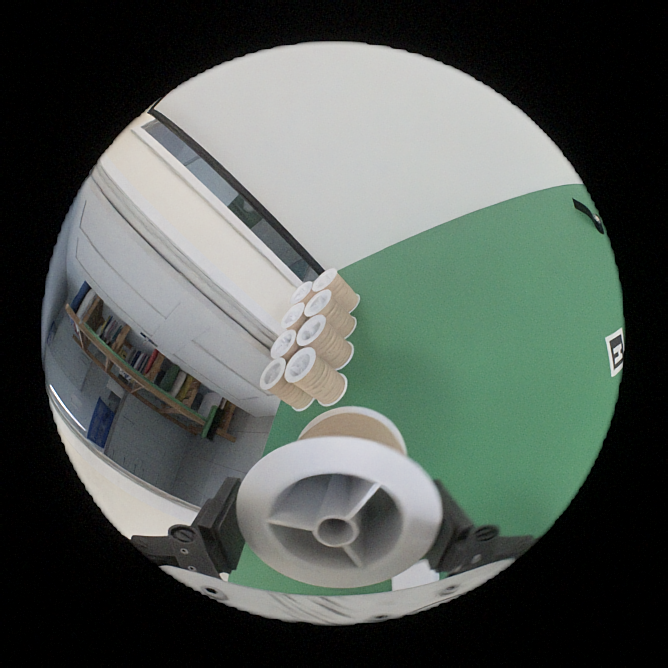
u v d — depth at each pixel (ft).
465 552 0.170
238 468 5.776
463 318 1.475
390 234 2.445
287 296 4.327
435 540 0.246
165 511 1.924
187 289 3.344
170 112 1.489
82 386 6.125
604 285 0.786
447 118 1.404
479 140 1.459
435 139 1.603
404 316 1.822
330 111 1.600
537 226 1.403
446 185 1.906
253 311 3.679
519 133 1.182
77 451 1.270
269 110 1.630
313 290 2.195
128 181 2.294
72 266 4.657
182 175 3.065
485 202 1.898
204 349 4.544
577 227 1.089
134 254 2.941
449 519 0.235
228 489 0.289
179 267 3.216
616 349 0.590
